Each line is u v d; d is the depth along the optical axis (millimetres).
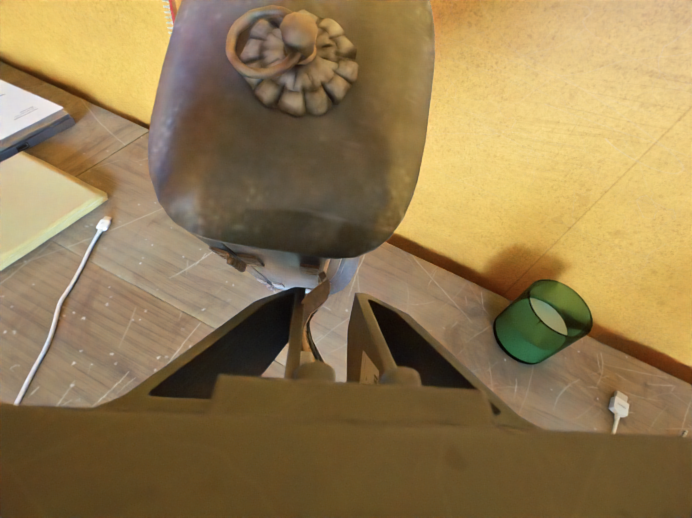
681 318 430
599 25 275
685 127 298
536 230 425
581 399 407
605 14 270
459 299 463
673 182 331
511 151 371
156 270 415
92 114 559
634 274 413
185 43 80
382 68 81
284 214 76
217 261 437
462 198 435
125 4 434
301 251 77
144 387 57
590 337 464
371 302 88
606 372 434
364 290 447
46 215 420
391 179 79
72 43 516
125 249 425
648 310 440
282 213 76
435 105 369
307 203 76
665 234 367
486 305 465
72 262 404
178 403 56
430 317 439
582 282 451
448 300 459
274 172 75
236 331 72
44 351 341
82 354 348
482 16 301
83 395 327
